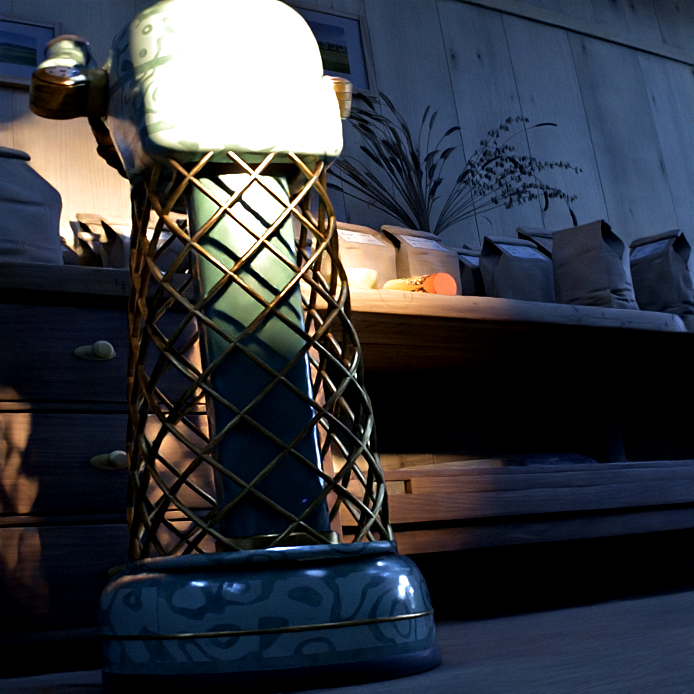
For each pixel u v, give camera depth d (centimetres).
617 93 427.0
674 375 337.3
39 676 180.0
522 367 317.7
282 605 137.1
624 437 381.0
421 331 256.4
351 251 265.5
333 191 339.0
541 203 386.9
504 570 323.6
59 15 302.2
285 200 151.5
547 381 348.4
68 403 194.3
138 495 150.7
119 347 201.9
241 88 151.4
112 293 202.0
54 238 219.8
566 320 262.8
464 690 121.8
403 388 319.1
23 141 287.7
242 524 144.8
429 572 309.2
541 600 320.0
